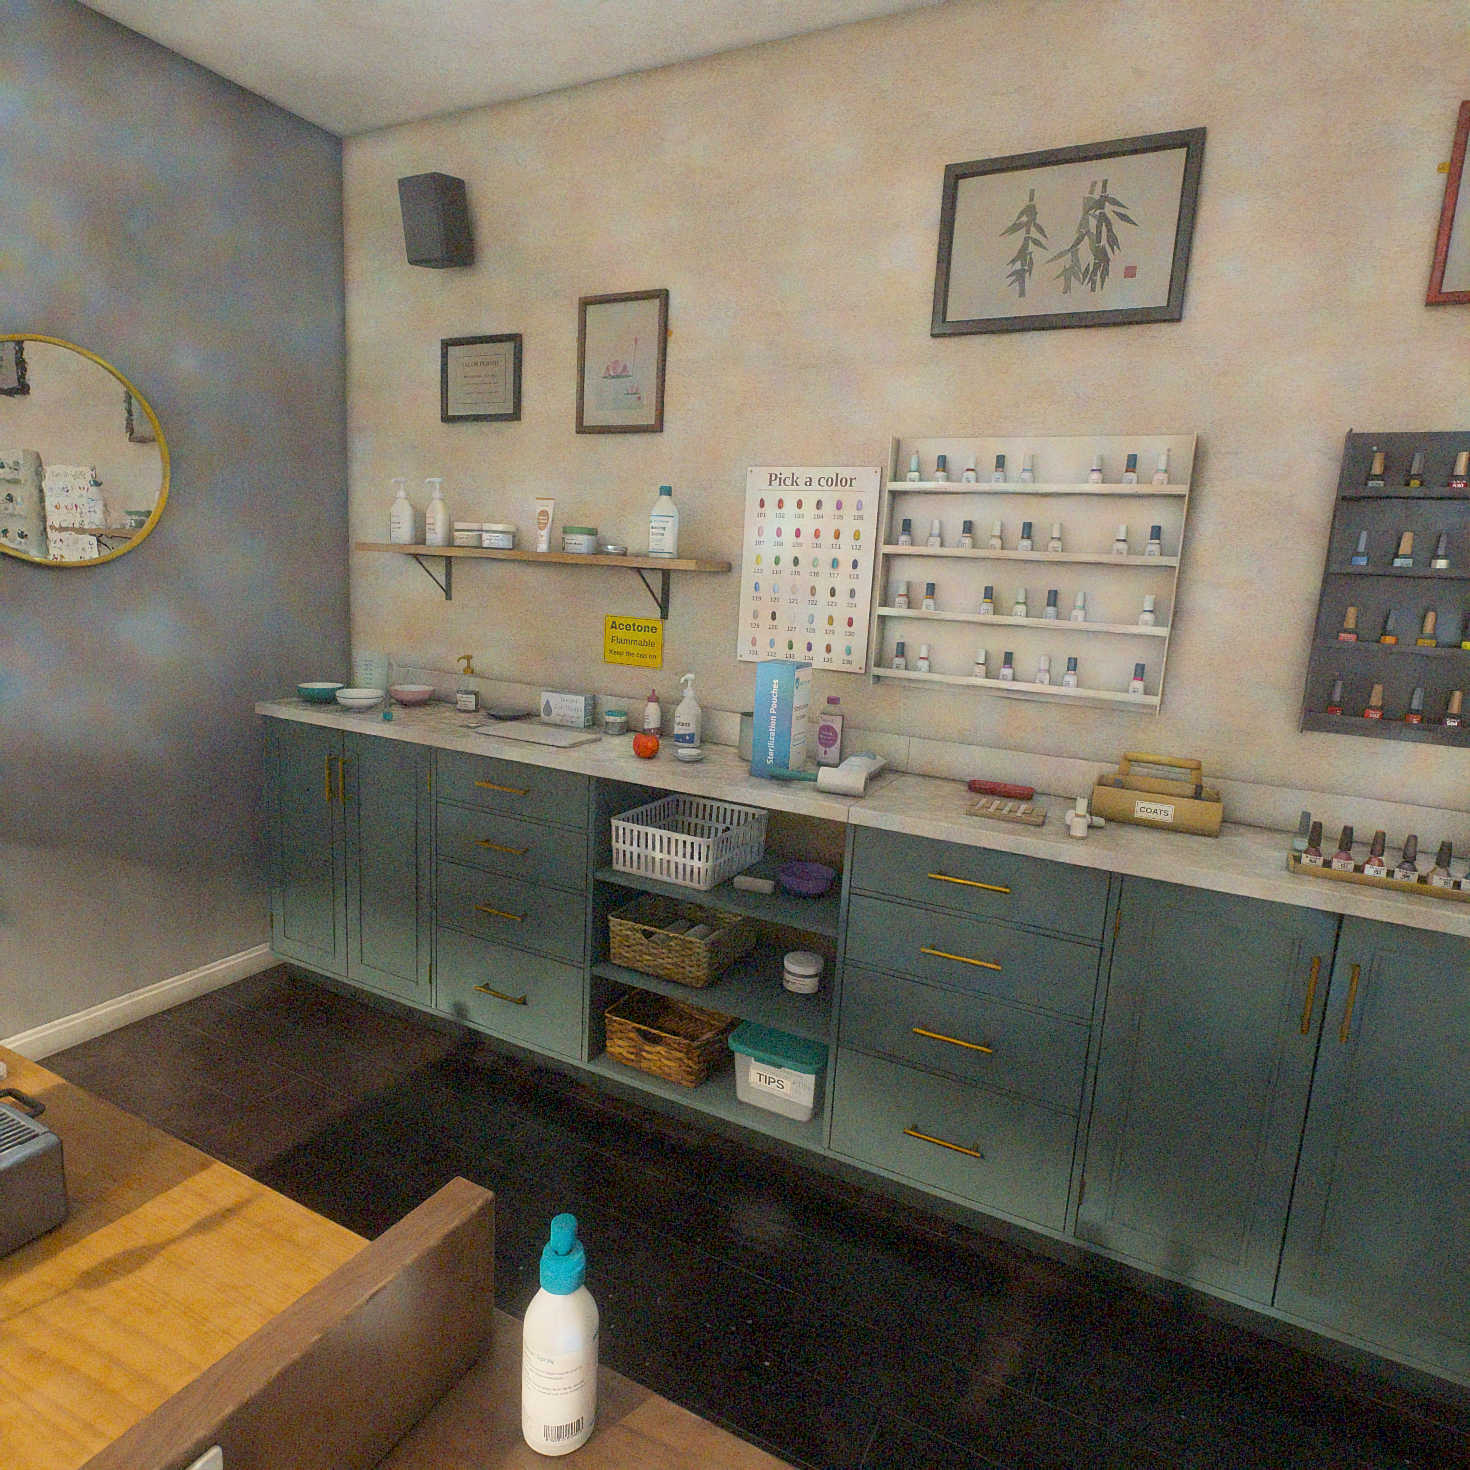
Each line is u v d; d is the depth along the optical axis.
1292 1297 1.643
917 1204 2.027
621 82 2.397
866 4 2.039
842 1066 2.001
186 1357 0.698
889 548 2.163
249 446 2.721
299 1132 2.172
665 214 2.387
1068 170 1.939
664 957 2.235
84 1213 0.839
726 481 2.405
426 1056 2.528
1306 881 1.565
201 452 2.597
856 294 2.185
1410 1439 1.535
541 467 2.672
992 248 2.026
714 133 2.297
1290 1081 1.599
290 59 2.407
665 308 2.408
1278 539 1.856
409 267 2.803
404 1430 0.642
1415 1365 1.567
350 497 3.044
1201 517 1.914
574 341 2.565
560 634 2.718
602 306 2.501
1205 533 1.914
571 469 2.625
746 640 2.429
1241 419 1.859
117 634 2.460
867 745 2.288
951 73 2.026
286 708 2.669
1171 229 1.867
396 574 2.993
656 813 2.448
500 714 2.724
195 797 2.712
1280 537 1.854
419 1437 0.645
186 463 2.564
